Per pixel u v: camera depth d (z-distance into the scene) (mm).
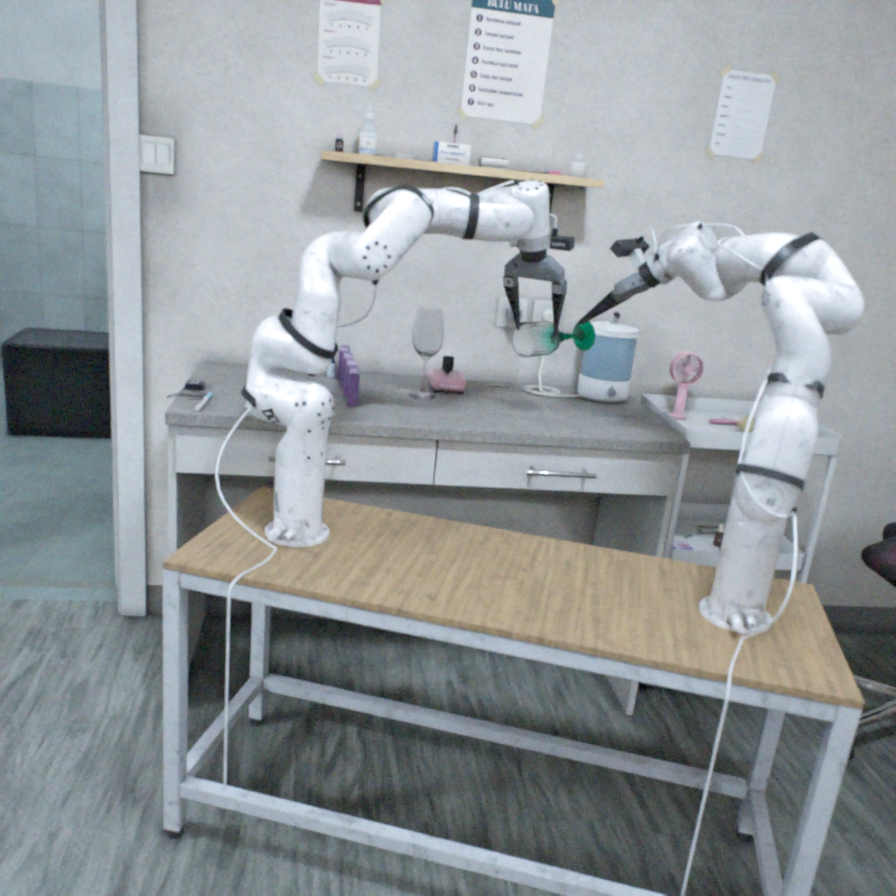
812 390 1350
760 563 1441
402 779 1929
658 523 2107
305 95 2109
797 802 1989
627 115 2217
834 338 2488
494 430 1924
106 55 2029
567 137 2216
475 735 1929
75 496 3281
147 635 2396
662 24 2157
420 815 1827
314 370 1557
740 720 2283
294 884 1621
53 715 2027
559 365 2412
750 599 1462
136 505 2380
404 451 1925
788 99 2254
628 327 2256
